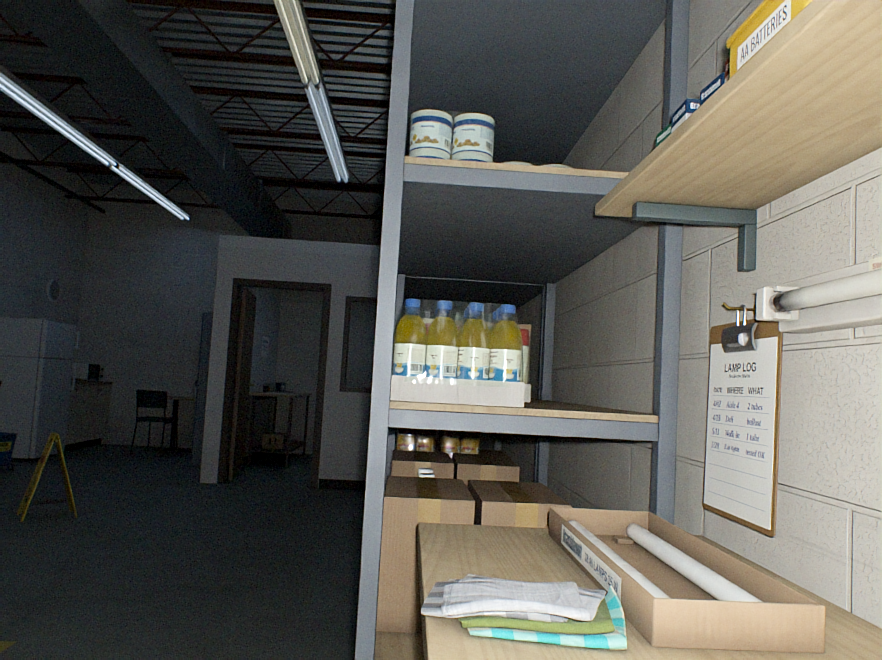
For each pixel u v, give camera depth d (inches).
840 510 33.27
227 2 191.19
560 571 35.00
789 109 28.19
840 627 28.63
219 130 241.63
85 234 388.99
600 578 32.01
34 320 303.31
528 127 85.24
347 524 207.25
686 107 39.85
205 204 367.07
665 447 51.28
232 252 276.34
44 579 138.83
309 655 108.40
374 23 199.00
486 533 43.05
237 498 239.85
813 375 36.14
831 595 33.57
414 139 62.32
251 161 336.77
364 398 274.95
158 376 386.81
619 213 45.94
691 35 55.66
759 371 39.74
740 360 42.12
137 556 159.46
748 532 41.89
